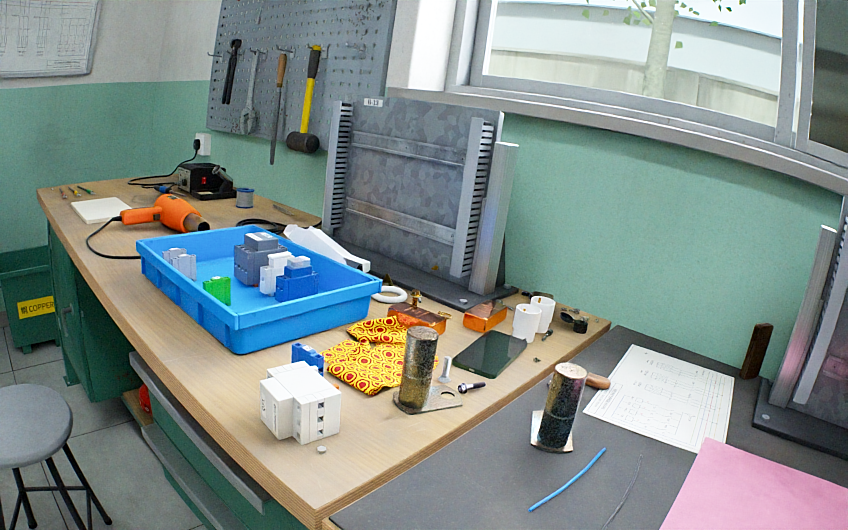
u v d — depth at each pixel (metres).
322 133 1.473
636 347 0.887
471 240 1.016
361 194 1.213
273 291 0.888
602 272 1.026
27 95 1.722
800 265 0.759
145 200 1.466
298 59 1.533
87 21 1.839
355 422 0.578
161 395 0.682
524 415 0.638
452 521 0.441
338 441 0.538
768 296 0.809
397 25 1.263
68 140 1.997
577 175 1.029
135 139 2.317
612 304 1.021
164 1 2.154
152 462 1.420
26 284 1.680
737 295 0.850
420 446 0.551
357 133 1.180
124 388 1.461
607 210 1.000
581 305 1.067
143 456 1.433
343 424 0.570
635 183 0.954
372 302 0.941
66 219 1.159
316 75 1.457
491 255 1.003
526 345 0.832
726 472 0.525
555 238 1.083
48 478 1.151
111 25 1.966
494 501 0.475
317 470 0.485
